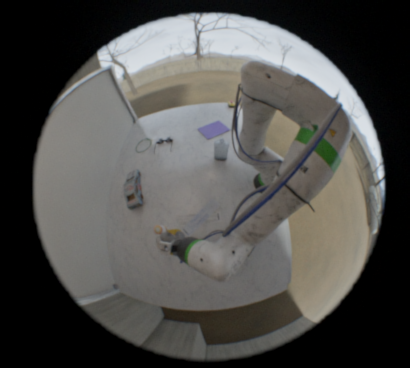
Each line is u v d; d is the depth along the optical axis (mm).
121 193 684
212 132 837
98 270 322
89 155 454
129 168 763
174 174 718
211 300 411
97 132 495
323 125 58
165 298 409
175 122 936
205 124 897
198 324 739
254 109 211
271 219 224
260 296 392
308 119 116
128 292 389
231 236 291
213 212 616
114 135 726
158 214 623
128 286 414
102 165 611
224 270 199
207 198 650
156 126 939
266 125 266
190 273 490
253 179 683
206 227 589
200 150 782
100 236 489
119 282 415
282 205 198
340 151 84
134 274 465
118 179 732
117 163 799
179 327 604
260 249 523
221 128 854
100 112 455
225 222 595
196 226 592
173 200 652
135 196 592
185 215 617
